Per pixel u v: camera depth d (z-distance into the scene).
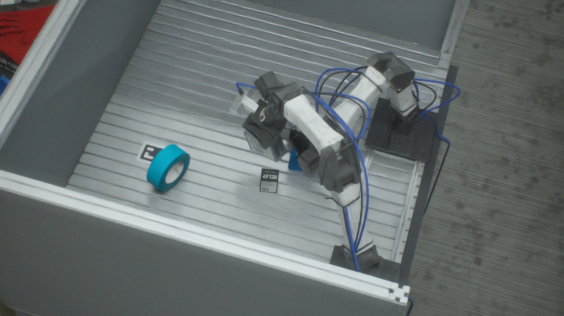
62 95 2.531
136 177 2.795
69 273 2.257
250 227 2.724
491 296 3.534
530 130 4.001
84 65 2.637
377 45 3.163
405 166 2.887
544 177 3.866
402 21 3.117
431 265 3.592
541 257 3.647
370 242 2.493
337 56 3.123
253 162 2.855
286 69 3.075
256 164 2.855
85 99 2.724
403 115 2.784
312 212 2.768
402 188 2.839
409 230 2.760
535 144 3.960
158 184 2.693
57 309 2.453
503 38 4.296
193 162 2.839
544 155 3.931
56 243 2.149
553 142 3.973
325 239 2.719
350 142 2.360
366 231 2.481
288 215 2.756
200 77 3.030
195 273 2.074
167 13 3.179
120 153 2.839
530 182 3.847
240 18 3.189
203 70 3.047
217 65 3.064
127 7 2.873
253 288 2.053
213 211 2.746
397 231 2.728
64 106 2.569
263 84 2.544
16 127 2.283
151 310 2.294
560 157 3.931
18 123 2.288
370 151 2.886
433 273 3.573
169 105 2.956
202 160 2.847
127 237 2.030
